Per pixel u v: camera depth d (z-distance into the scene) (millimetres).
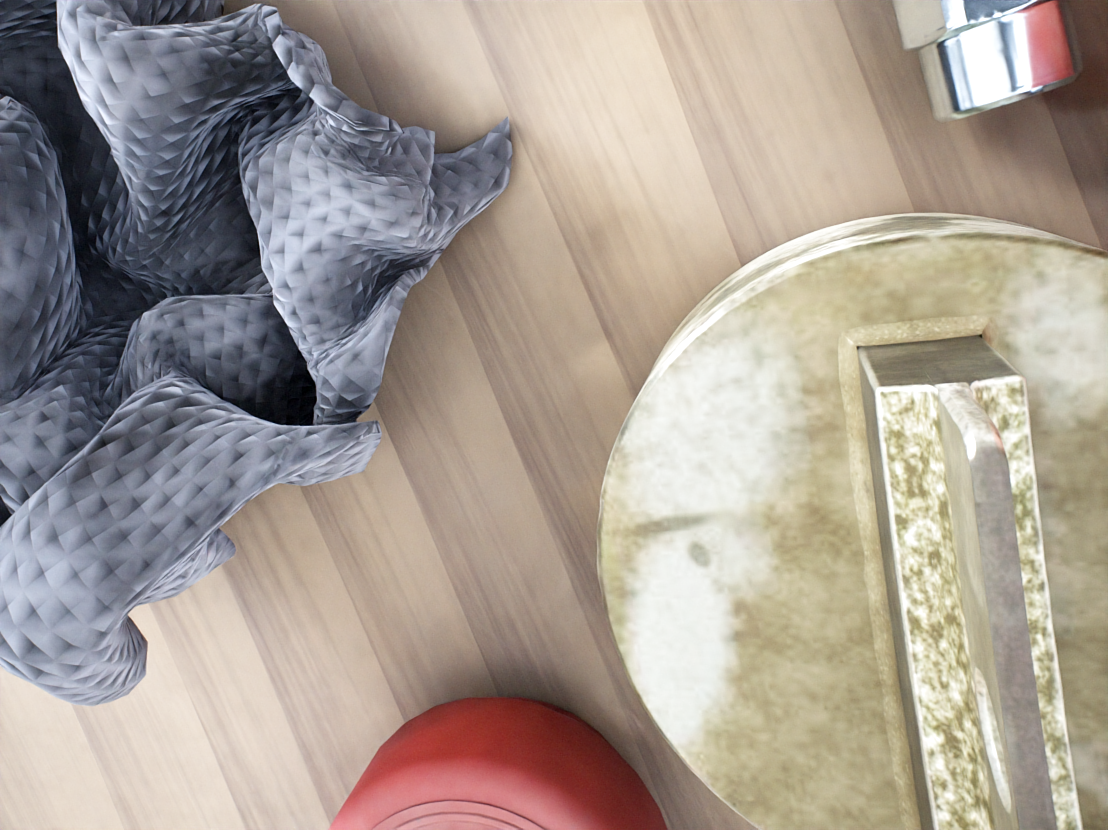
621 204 188
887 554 132
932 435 115
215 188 198
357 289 176
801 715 155
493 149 187
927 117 173
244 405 191
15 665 163
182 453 166
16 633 160
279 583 222
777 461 148
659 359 167
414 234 172
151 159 178
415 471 209
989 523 97
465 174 185
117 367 198
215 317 187
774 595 153
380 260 181
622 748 210
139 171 181
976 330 138
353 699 223
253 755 232
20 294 177
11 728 246
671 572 156
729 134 181
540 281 195
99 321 208
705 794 207
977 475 97
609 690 208
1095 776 147
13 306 177
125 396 191
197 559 171
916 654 122
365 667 221
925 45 155
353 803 187
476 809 178
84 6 161
